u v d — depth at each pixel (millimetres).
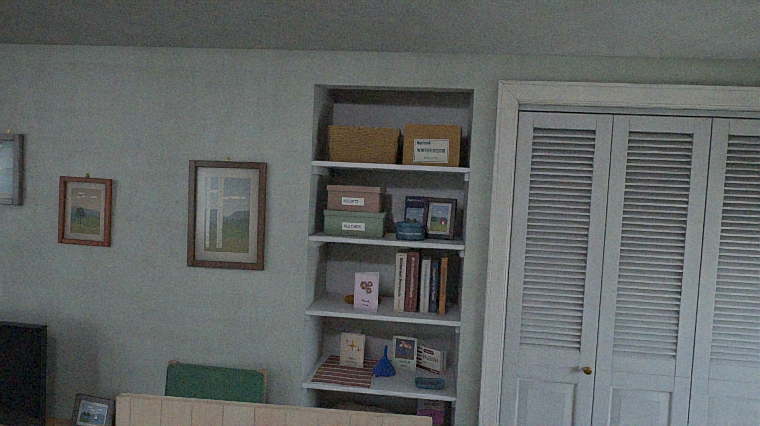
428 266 2243
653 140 2057
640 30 1690
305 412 1432
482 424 2115
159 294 2263
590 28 1695
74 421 2215
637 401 2085
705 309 2040
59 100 2275
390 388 2202
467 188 2189
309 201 2175
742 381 2036
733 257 2033
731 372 2039
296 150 2167
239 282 2220
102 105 2254
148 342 2279
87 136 2268
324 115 2361
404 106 2512
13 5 1758
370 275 2236
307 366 2303
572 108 2062
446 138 2172
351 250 2572
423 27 1772
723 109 1983
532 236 2104
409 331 2557
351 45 2040
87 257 2293
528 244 2121
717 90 1961
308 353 2308
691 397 2060
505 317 2138
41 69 2278
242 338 2230
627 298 2074
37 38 2175
